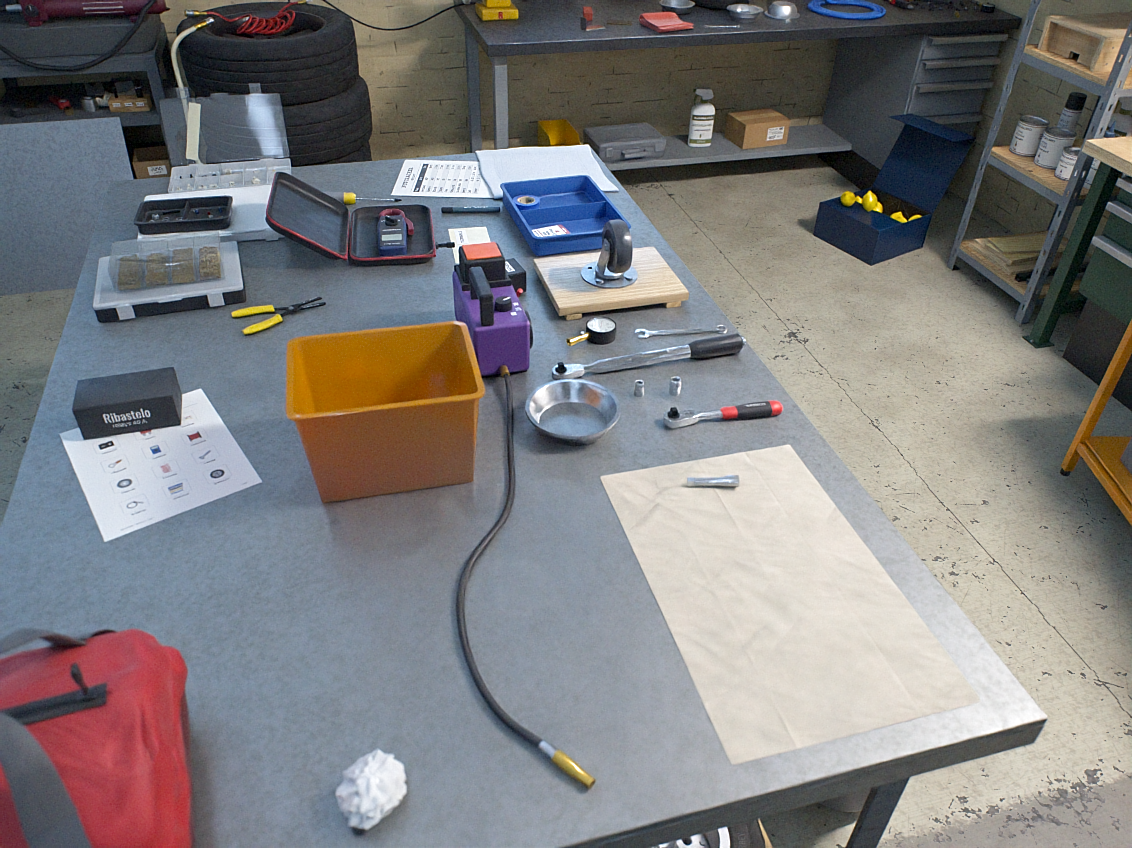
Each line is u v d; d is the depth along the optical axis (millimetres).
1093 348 3083
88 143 3292
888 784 1116
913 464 2722
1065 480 2680
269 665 1036
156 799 757
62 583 1126
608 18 3600
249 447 1347
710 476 1320
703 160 4217
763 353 3195
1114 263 2878
